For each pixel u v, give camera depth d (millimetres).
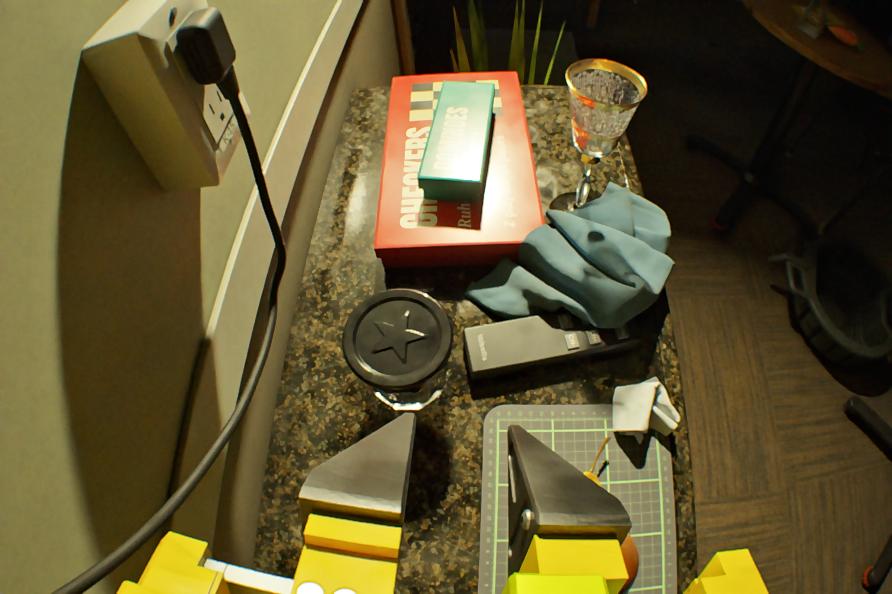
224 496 340
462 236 490
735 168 1562
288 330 492
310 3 493
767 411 1163
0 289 146
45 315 175
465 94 556
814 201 1546
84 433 197
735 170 1570
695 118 1804
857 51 883
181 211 293
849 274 1326
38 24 144
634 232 517
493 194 517
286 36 440
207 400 316
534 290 461
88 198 202
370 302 407
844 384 1165
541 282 464
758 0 992
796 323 1292
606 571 99
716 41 2162
